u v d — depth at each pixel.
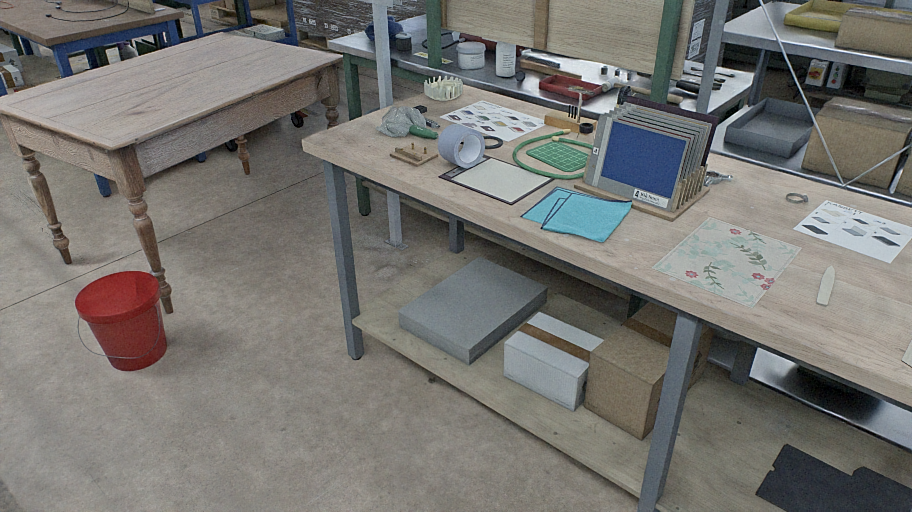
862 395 2.192
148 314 2.420
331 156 2.002
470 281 2.489
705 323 1.427
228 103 2.671
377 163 1.919
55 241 3.028
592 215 1.646
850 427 1.972
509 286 2.460
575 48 2.252
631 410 1.913
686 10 1.958
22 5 3.726
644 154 1.649
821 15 1.974
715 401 2.066
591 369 1.958
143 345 2.459
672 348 1.507
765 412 2.025
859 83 4.431
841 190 1.751
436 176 1.845
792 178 1.812
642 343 1.960
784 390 2.214
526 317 2.412
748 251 1.510
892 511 1.727
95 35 3.296
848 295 1.369
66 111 2.586
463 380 2.155
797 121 2.192
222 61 3.103
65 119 2.516
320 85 3.125
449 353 2.255
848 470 1.843
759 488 1.793
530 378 2.090
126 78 2.912
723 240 1.550
